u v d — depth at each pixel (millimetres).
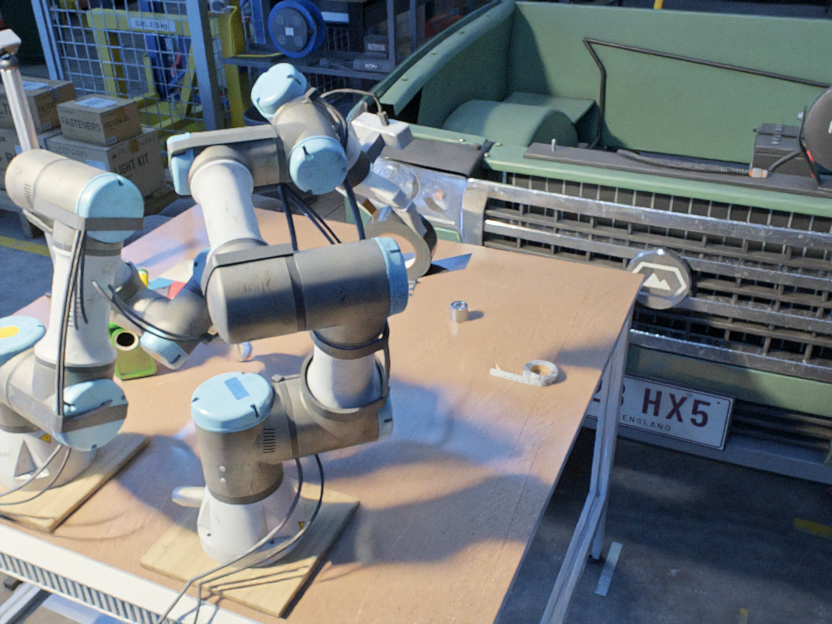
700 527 2037
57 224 917
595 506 1811
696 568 1925
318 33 3523
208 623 912
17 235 3604
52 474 1078
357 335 782
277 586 938
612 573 1916
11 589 1901
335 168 884
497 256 1669
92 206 885
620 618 1808
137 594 948
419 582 952
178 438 1187
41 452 1068
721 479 2184
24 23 6115
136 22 4250
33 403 956
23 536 1030
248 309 714
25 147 1413
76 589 988
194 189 844
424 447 1159
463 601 927
